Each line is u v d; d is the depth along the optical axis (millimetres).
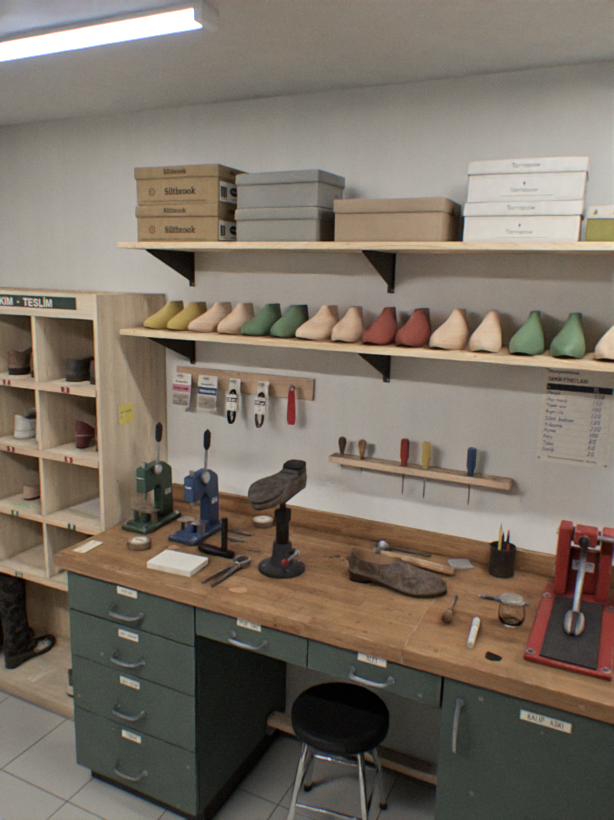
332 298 2322
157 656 2120
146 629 2121
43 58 1937
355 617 1843
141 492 2422
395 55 1836
